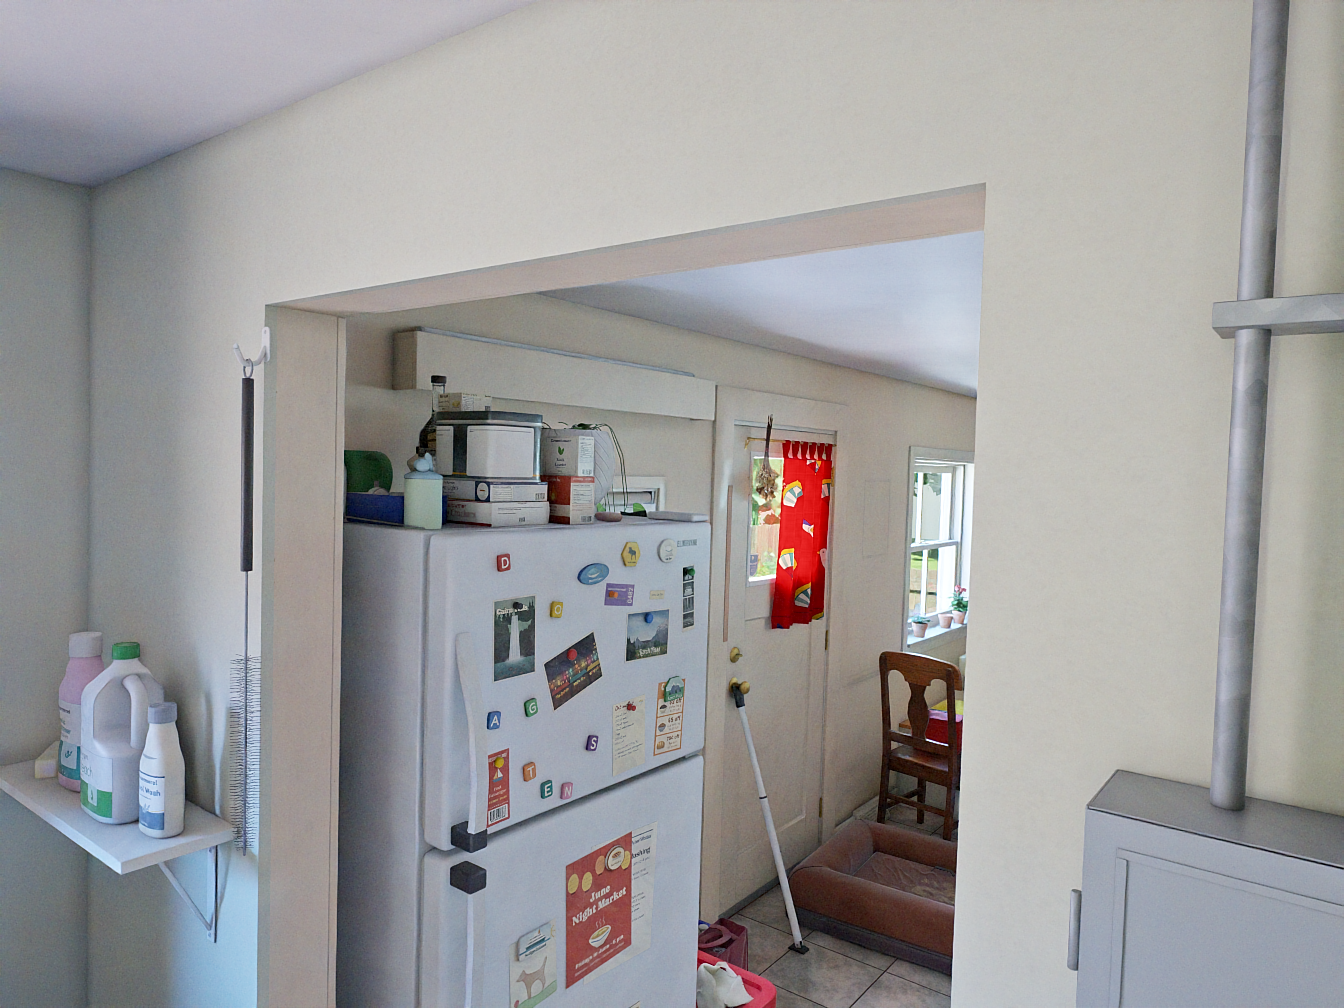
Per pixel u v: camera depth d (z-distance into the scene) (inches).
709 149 33.11
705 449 133.86
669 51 34.18
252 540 52.14
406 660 61.47
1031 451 26.26
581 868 70.03
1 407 64.24
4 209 63.83
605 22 36.14
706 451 134.09
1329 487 21.98
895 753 176.23
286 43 43.15
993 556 26.97
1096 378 25.16
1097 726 25.26
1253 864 19.86
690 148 33.64
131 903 65.13
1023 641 26.47
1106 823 21.68
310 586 55.80
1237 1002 20.08
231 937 56.07
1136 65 24.44
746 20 32.06
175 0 39.36
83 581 68.93
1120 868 21.46
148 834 53.30
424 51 43.23
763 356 145.57
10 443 64.77
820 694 167.28
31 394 65.65
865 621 181.20
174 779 53.31
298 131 50.14
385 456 72.71
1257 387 21.60
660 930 78.77
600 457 83.33
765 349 145.96
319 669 56.56
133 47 44.06
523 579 63.70
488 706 61.66
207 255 56.81
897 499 190.99
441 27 41.10
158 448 61.45
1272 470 22.68
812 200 30.54
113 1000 67.33
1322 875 19.10
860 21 29.38
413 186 43.89
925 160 28.10
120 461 65.28
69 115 53.28
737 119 32.35
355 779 65.38
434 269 42.98
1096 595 25.24
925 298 100.91
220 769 56.66
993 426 26.92
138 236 62.94
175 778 53.37
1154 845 21.05
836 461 166.46
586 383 106.89
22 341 65.06
